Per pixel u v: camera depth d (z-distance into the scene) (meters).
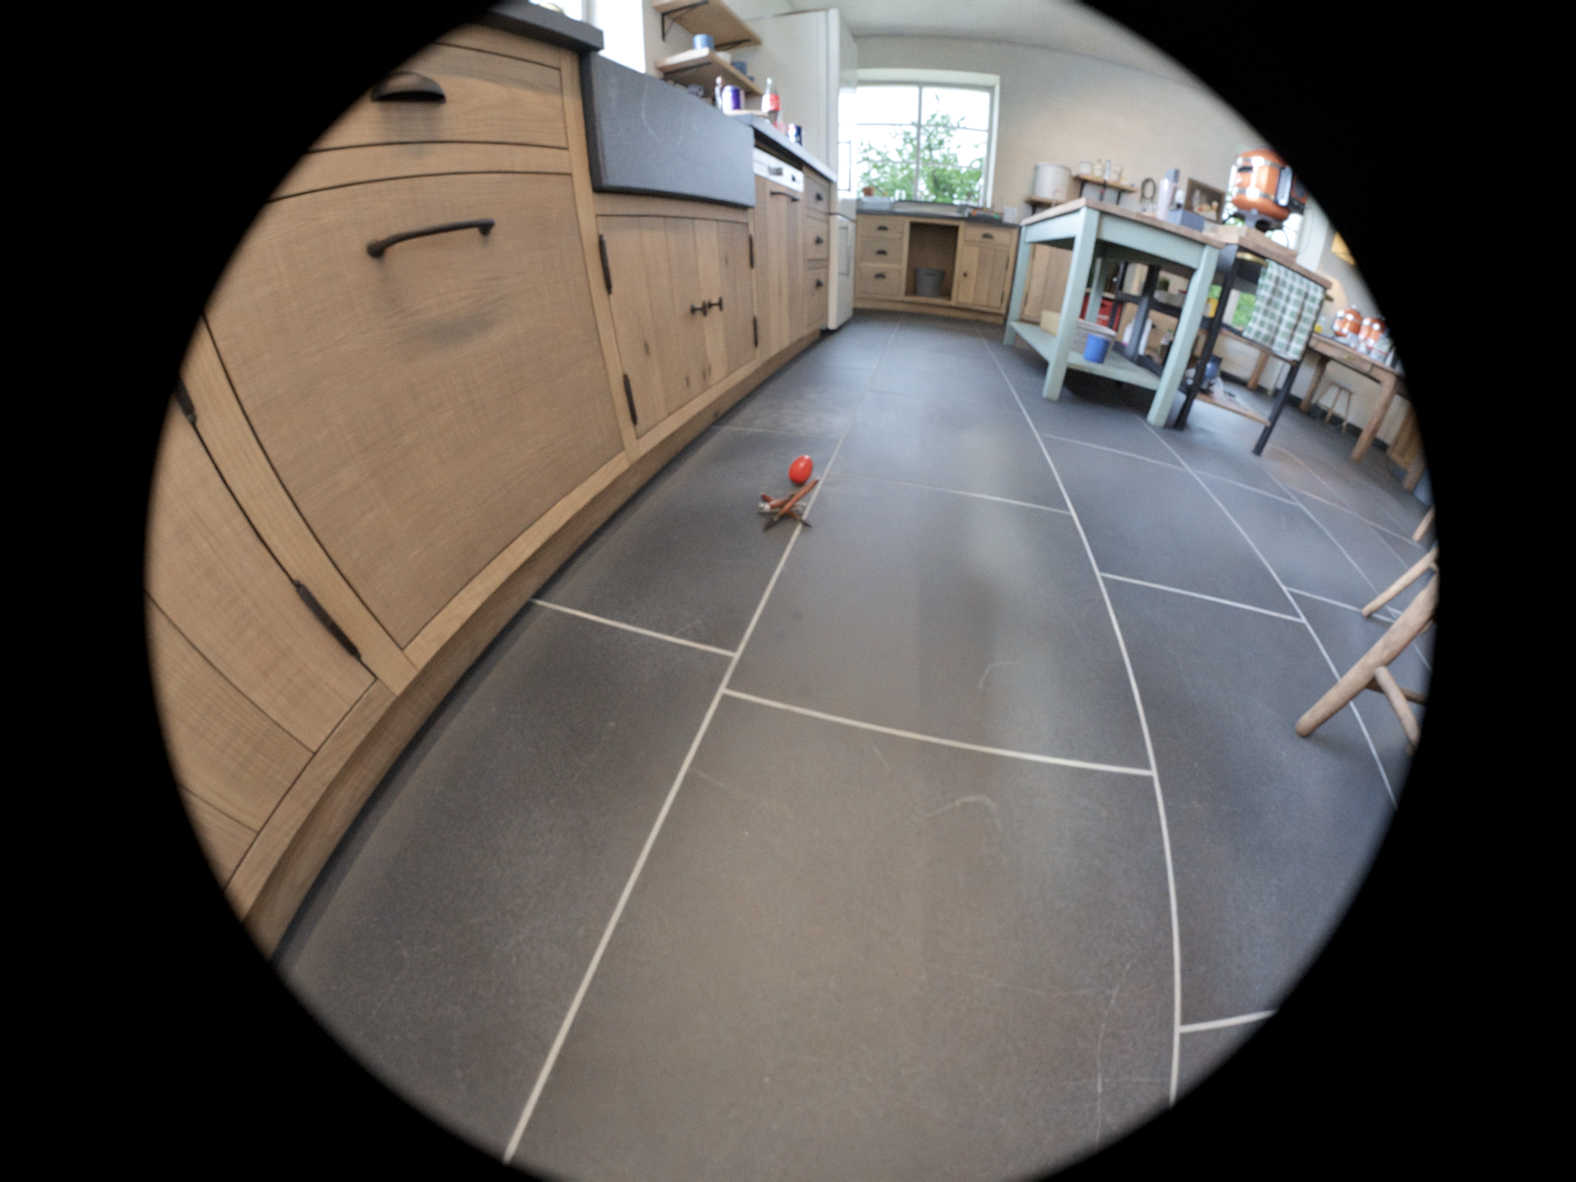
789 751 0.486
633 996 0.285
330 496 0.302
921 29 1.836
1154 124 1.783
